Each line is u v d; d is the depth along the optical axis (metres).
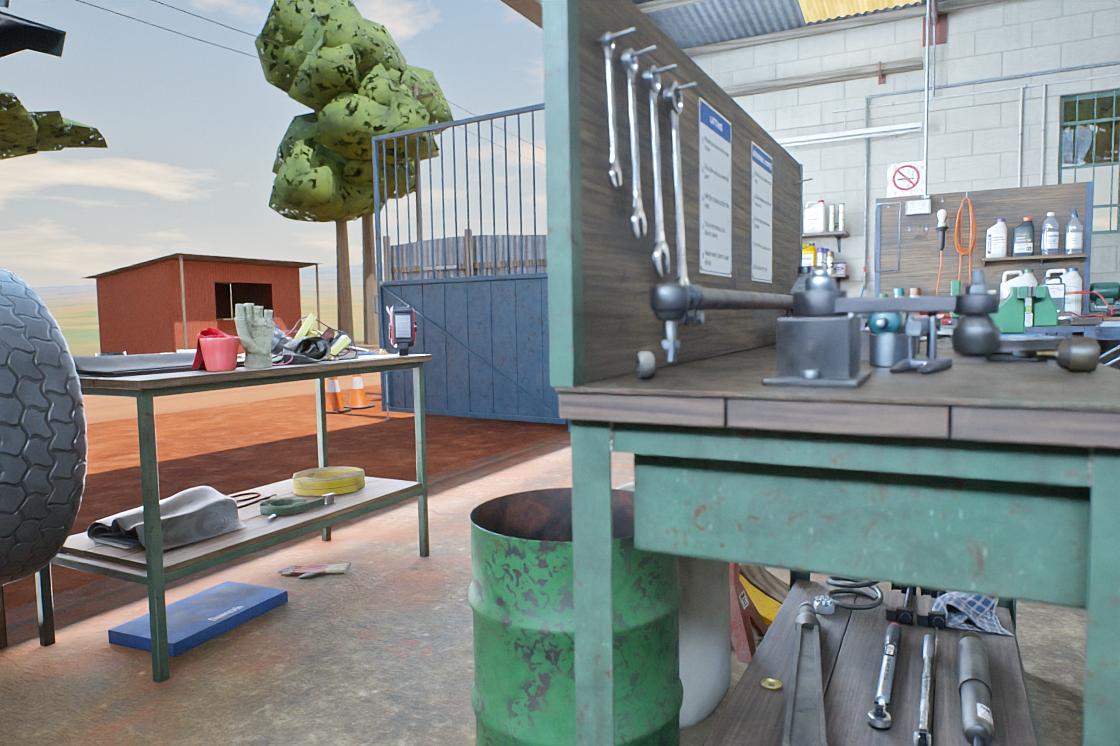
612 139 0.903
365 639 2.216
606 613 0.893
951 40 6.220
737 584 2.125
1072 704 1.784
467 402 6.590
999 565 0.746
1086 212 4.474
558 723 1.297
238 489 4.251
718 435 0.821
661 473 0.901
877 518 0.794
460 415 6.620
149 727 1.755
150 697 1.895
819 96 6.714
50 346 1.542
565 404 0.869
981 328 0.782
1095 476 0.664
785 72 6.830
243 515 2.492
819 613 1.949
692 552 0.891
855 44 6.550
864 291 6.664
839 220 6.515
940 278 4.853
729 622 1.835
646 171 1.064
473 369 6.538
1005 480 0.738
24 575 1.640
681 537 0.895
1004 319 1.793
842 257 6.726
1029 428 0.662
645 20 1.050
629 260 1.013
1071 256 4.430
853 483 0.803
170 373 2.106
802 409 0.749
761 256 1.716
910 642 1.770
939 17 6.235
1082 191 4.478
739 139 1.523
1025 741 1.358
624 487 1.955
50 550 1.607
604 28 0.928
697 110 1.270
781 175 1.903
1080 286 4.402
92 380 1.968
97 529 2.240
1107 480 0.660
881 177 6.534
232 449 5.583
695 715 1.687
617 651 1.298
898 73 6.415
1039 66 5.959
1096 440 0.640
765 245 1.751
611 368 0.965
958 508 0.759
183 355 2.373
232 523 2.333
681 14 6.517
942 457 0.722
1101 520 0.664
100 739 1.708
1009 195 4.647
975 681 1.471
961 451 0.715
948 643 1.761
